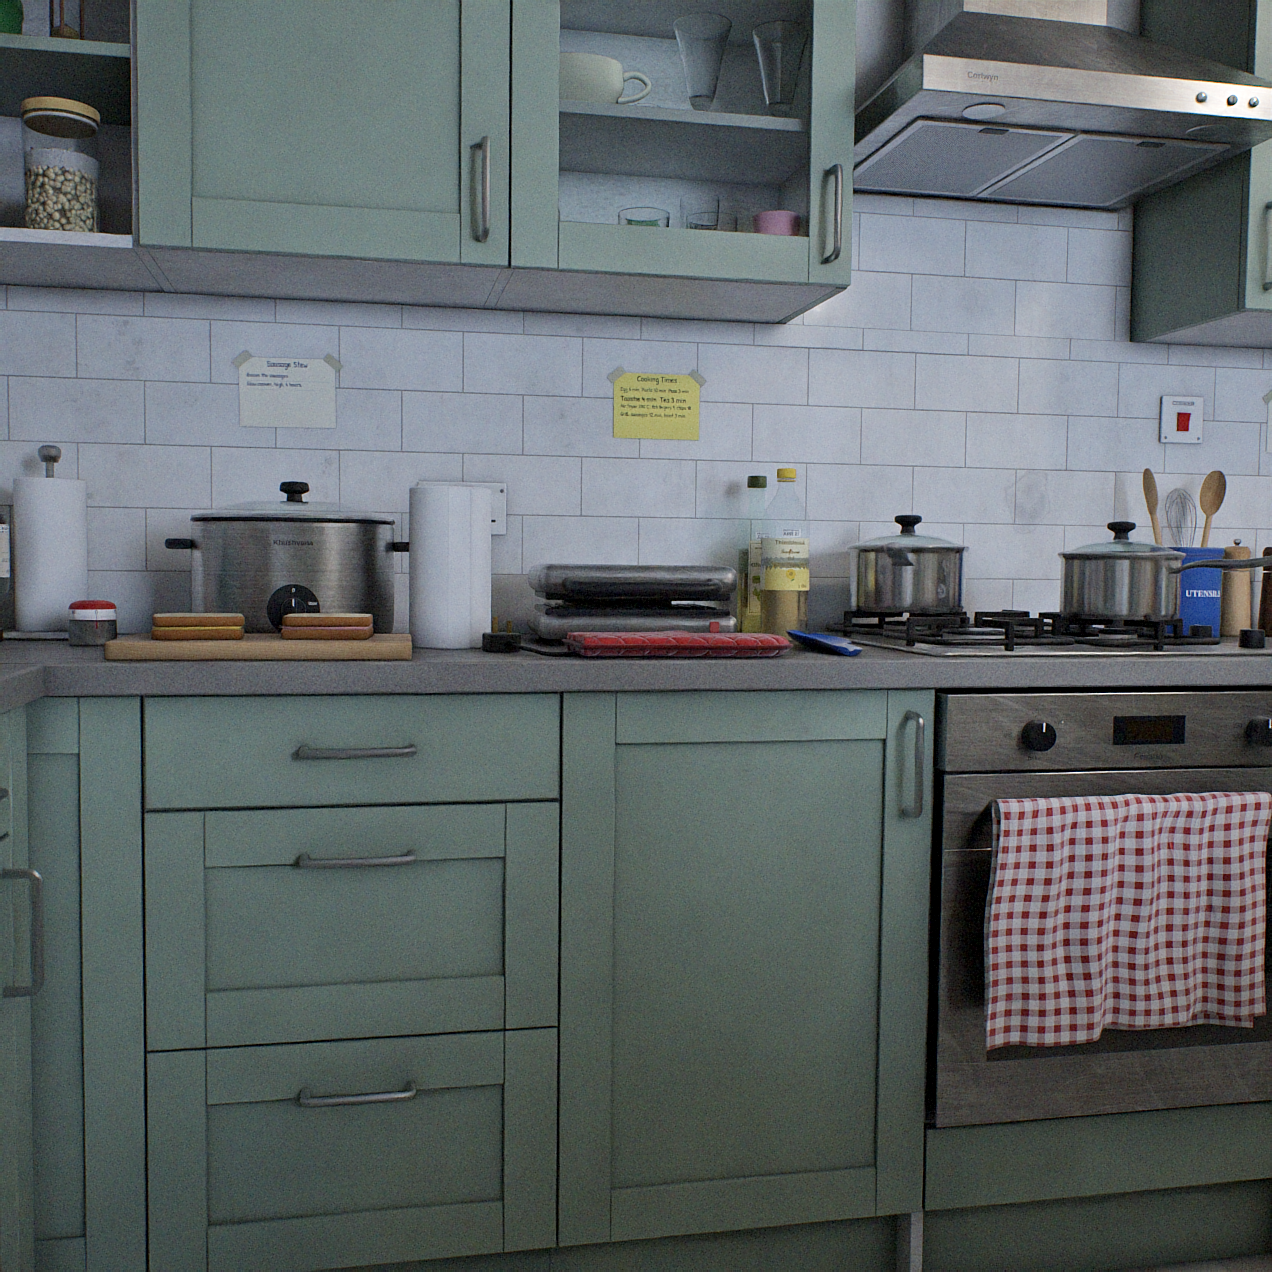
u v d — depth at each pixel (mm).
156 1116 1558
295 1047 1587
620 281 1928
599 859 1650
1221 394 2432
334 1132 1609
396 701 1587
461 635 1801
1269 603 2381
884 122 1915
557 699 1627
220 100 1756
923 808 1736
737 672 1652
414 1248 1631
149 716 1529
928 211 2294
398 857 1562
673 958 1685
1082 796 1758
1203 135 1946
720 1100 1710
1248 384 2442
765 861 1703
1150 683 1772
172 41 1733
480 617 1822
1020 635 1974
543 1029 1649
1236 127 1919
